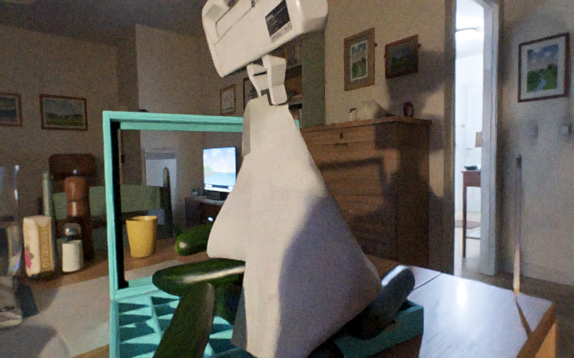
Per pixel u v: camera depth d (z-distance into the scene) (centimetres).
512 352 35.8
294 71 297.7
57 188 422.1
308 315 27.1
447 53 214.9
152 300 44.6
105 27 432.5
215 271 40.5
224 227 38.7
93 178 450.4
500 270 301.2
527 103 280.4
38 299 53.0
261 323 30.7
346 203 227.2
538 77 272.8
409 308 39.9
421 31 222.9
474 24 452.6
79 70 474.1
